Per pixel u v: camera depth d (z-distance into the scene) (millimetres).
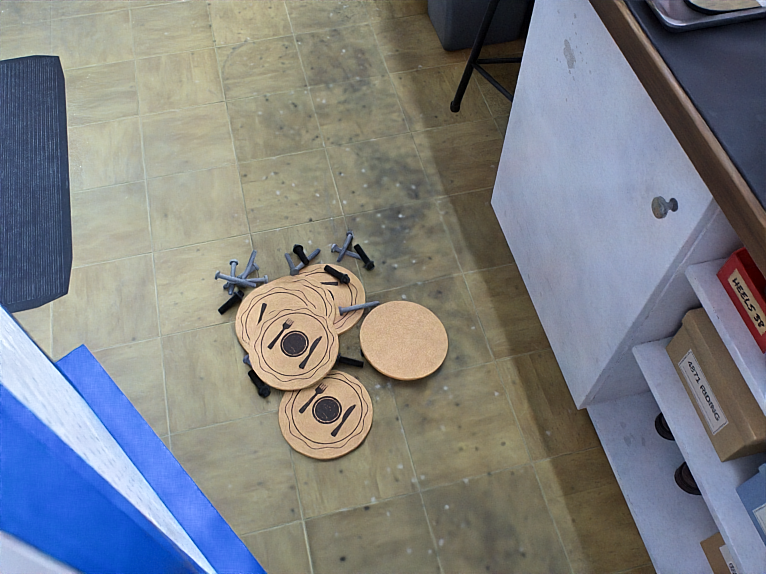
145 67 2079
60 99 1999
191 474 1440
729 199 733
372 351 1553
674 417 1113
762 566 996
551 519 1399
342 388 1531
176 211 1798
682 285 1030
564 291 1354
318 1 2248
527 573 1345
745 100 778
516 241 1565
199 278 1691
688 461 1084
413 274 1702
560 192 1278
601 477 1444
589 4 1039
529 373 1566
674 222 937
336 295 1657
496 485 1434
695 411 1119
